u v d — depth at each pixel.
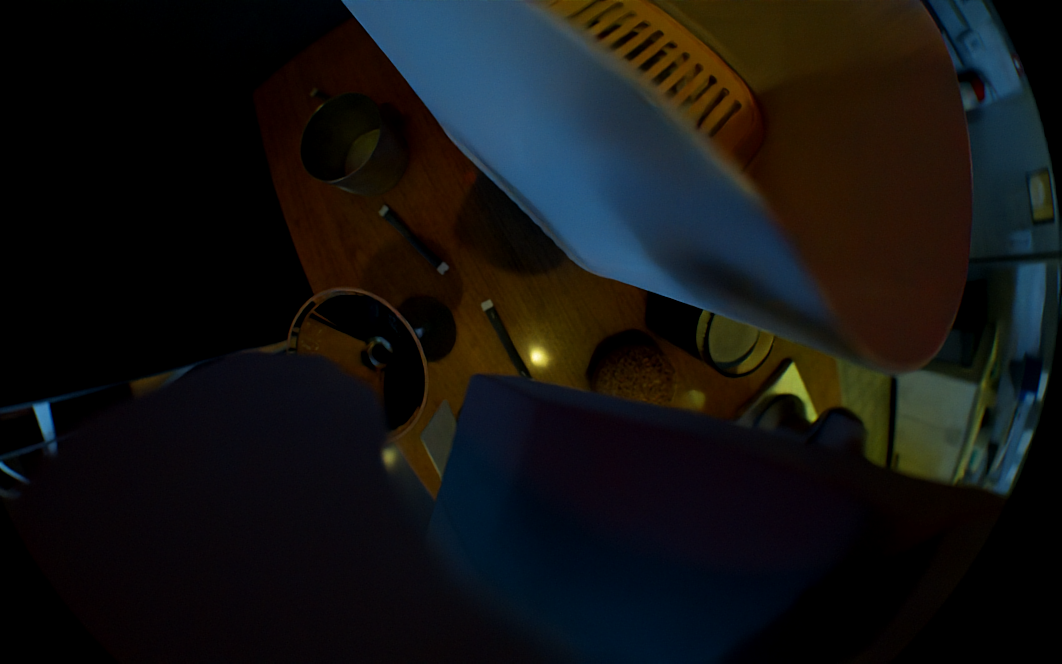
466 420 0.066
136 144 0.265
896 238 0.050
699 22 0.202
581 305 0.327
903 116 0.058
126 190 0.291
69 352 0.127
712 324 0.206
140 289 0.289
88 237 0.199
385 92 0.350
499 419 0.055
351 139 0.340
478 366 0.335
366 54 0.355
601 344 0.324
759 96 0.207
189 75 0.260
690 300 0.077
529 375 0.325
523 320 0.331
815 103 0.148
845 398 1.062
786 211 0.124
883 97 0.077
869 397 1.033
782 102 0.185
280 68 0.369
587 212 0.089
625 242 0.080
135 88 0.195
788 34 0.140
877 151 0.073
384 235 0.346
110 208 0.251
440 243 0.340
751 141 0.217
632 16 0.227
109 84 0.148
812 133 0.143
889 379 1.011
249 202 0.628
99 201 0.227
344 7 0.340
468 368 0.335
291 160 0.360
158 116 0.267
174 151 0.346
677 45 0.210
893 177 0.059
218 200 0.541
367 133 0.348
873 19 0.062
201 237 0.462
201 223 0.472
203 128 0.361
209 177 0.465
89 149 0.180
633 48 0.214
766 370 0.305
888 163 0.064
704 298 0.062
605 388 0.275
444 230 0.340
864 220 0.069
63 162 0.136
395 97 0.349
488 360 0.334
